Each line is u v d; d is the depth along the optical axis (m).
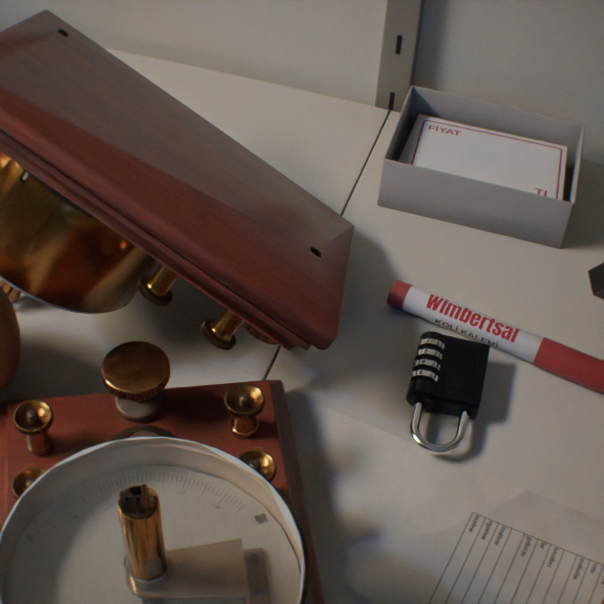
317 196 0.690
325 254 0.579
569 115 0.730
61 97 0.518
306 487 0.531
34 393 0.563
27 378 0.570
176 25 0.783
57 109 0.504
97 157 0.492
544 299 0.635
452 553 0.508
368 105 0.765
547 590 0.494
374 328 0.611
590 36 0.680
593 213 0.695
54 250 0.518
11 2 0.815
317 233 0.596
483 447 0.555
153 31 0.794
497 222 0.667
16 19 0.826
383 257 0.653
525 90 0.728
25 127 0.475
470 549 0.510
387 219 0.678
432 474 0.541
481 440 0.558
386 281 0.638
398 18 0.706
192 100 0.758
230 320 0.530
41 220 0.510
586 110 0.722
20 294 0.600
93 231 0.516
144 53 0.812
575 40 0.686
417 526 0.518
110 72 0.588
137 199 0.485
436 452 0.538
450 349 0.580
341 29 0.741
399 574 0.498
